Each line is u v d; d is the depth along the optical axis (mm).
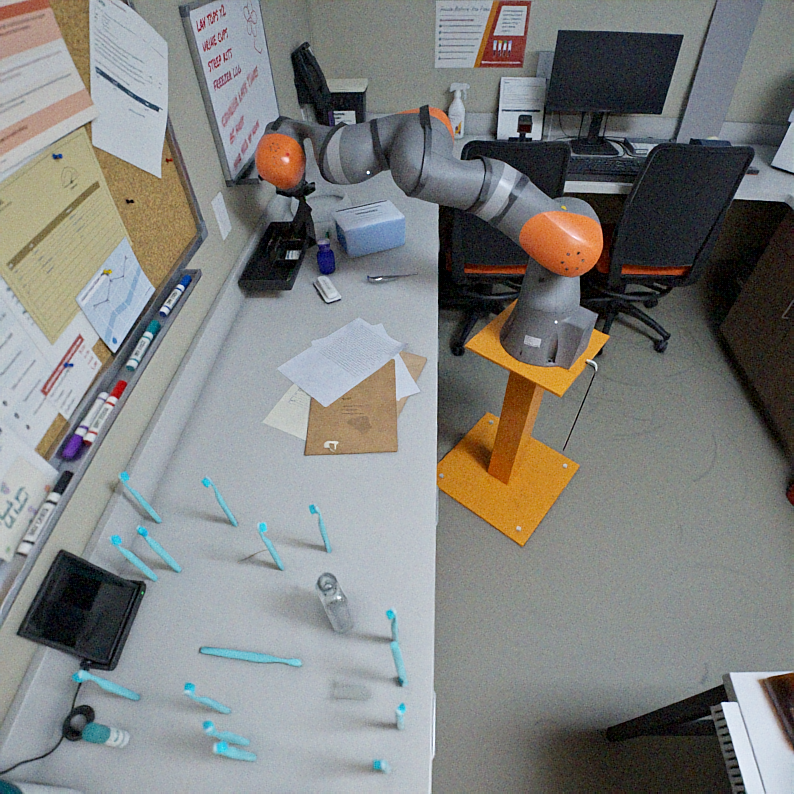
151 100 900
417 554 883
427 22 2050
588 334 1323
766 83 2095
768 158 2158
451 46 2114
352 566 871
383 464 1023
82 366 766
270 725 699
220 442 1076
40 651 682
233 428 1103
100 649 743
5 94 580
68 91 688
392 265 1554
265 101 1557
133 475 909
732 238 2711
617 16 1969
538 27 2031
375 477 1001
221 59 1211
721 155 1683
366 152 1074
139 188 901
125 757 669
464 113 2263
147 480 957
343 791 641
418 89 2264
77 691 721
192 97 1104
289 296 1453
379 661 759
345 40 2124
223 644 781
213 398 1170
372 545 898
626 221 1957
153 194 950
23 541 600
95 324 792
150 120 910
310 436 1074
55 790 582
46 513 631
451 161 1013
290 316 1384
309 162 2143
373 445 1050
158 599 835
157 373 1020
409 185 1026
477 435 2131
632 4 1930
